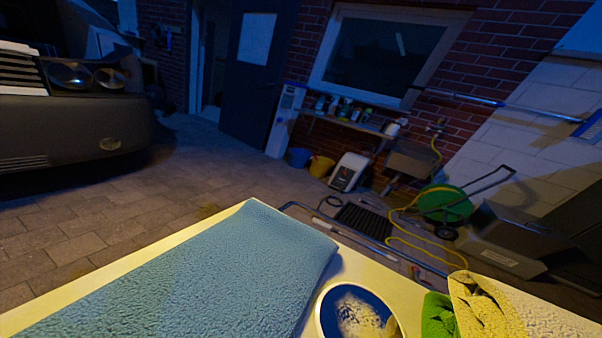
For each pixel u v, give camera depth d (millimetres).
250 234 316
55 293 203
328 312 241
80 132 962
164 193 1399
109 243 958
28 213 1006
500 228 1413
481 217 1598
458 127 1734
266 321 208
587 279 1402
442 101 1723
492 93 1558
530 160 1591
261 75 2291
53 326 166
